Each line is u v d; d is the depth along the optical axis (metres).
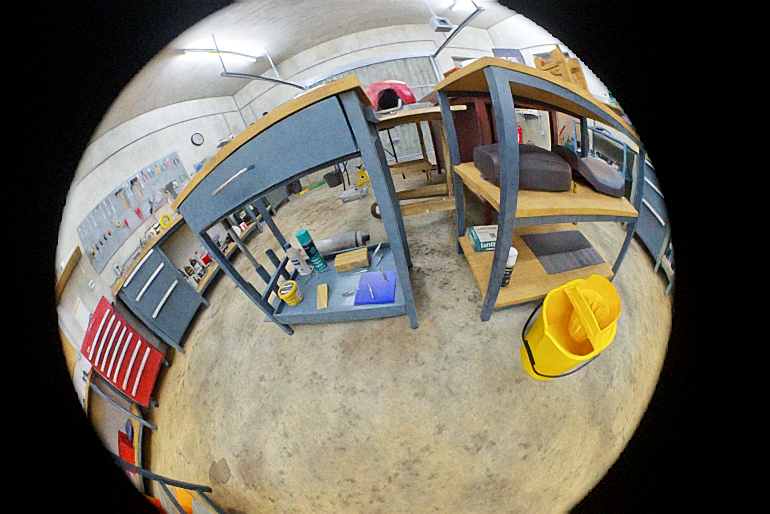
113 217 0.603
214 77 0.972
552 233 0.692
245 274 1.668
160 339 1.152
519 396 0.428
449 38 0.746
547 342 0.345
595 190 0.278
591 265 0.465
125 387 0.428
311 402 0.662
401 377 0.646
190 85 0.742
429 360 0.658
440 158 1.798
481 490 0.244
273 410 0.663
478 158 0.463
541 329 0.381
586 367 0.328
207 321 1.340
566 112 0.251
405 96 0.971
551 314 0.477
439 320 0.761
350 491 0.365
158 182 1.158
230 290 1.561
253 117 2.448
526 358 0.468
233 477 0.394
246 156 0.315
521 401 0.412
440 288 0.874
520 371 0.485
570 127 1.349
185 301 1.240
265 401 0.702
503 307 0.608
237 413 0.671
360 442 0.506
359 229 1.514
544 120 1.227
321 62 1.697
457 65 1.536
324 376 0.736
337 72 1.877
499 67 0.119
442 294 0.847
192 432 0.578
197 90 0.988
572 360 0.265
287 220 2.364
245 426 0.614
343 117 0.263
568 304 0.434
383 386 0.641
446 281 0.890
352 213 1.794
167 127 0.962
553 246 0.640
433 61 1.536
